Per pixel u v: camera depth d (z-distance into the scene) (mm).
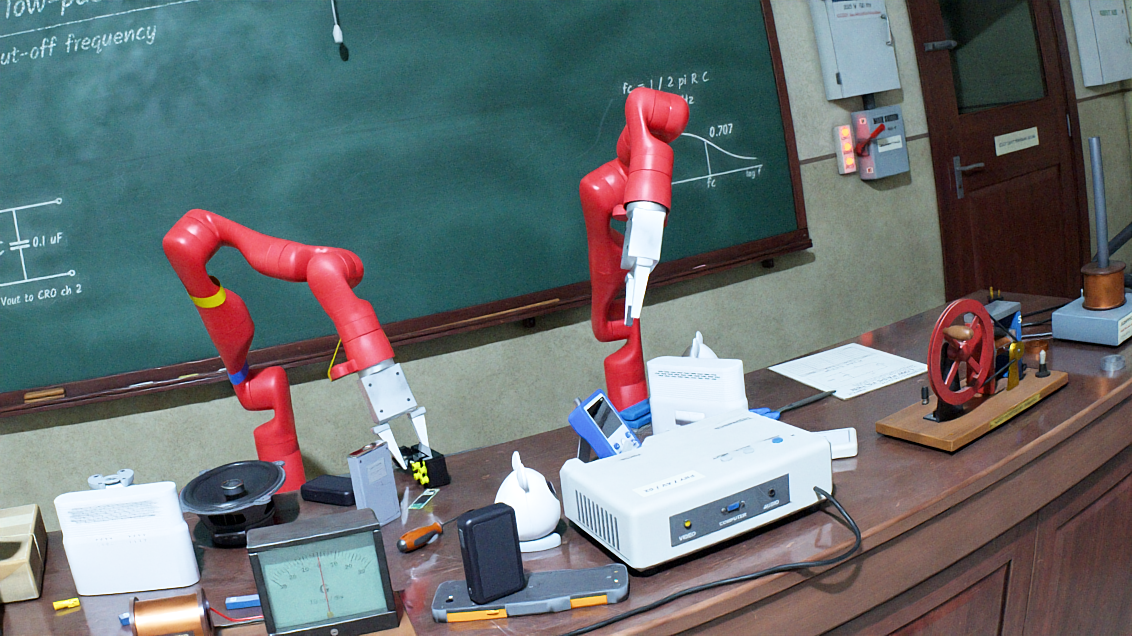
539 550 1137
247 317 1874
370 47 2798
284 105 2751
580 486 1118
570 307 2822
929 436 1106
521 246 2878
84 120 2645
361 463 1311
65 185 2634
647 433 1512
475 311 2840
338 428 2796
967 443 1082
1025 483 1006
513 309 2834
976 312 1119
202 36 2709
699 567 983
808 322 3106
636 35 2958
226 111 2720
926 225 3222
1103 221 1272
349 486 1460
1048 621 1060
